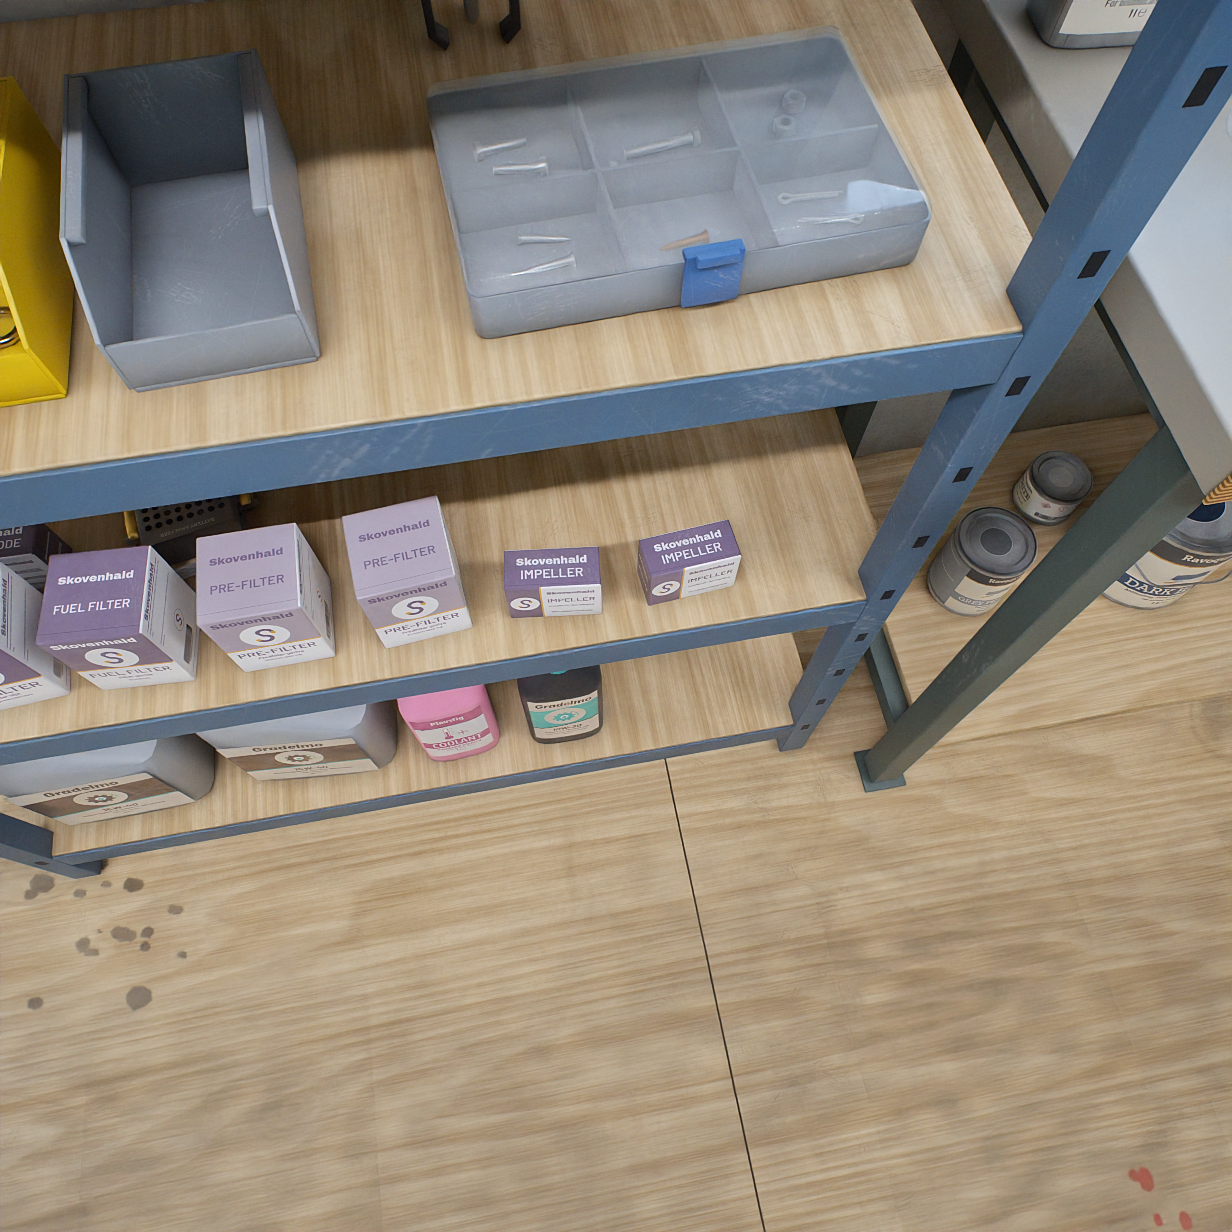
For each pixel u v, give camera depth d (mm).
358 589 737
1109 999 1174
